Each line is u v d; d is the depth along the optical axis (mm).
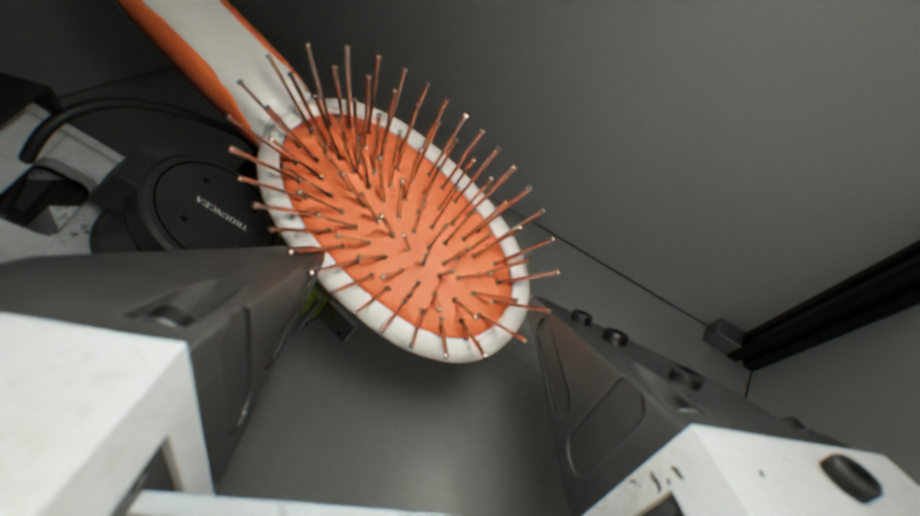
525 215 522
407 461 312
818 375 305
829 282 315
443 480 305
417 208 112
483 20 379
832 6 221
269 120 115
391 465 309
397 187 113
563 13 324
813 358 323
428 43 446
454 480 306
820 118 255
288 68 120
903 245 268
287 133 106
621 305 438
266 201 107
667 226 384
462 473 310
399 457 314
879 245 277
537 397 357
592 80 343
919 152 234
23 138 140
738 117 286
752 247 340
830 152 263
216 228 152
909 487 53
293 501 288
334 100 118
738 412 63
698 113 302
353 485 298
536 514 296
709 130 305
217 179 161
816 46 236
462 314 108
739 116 285
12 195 141
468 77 438
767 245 330
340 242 106
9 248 127
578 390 78
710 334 404
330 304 286
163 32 113
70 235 143
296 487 294
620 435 63
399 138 91
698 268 390
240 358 55
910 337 251
